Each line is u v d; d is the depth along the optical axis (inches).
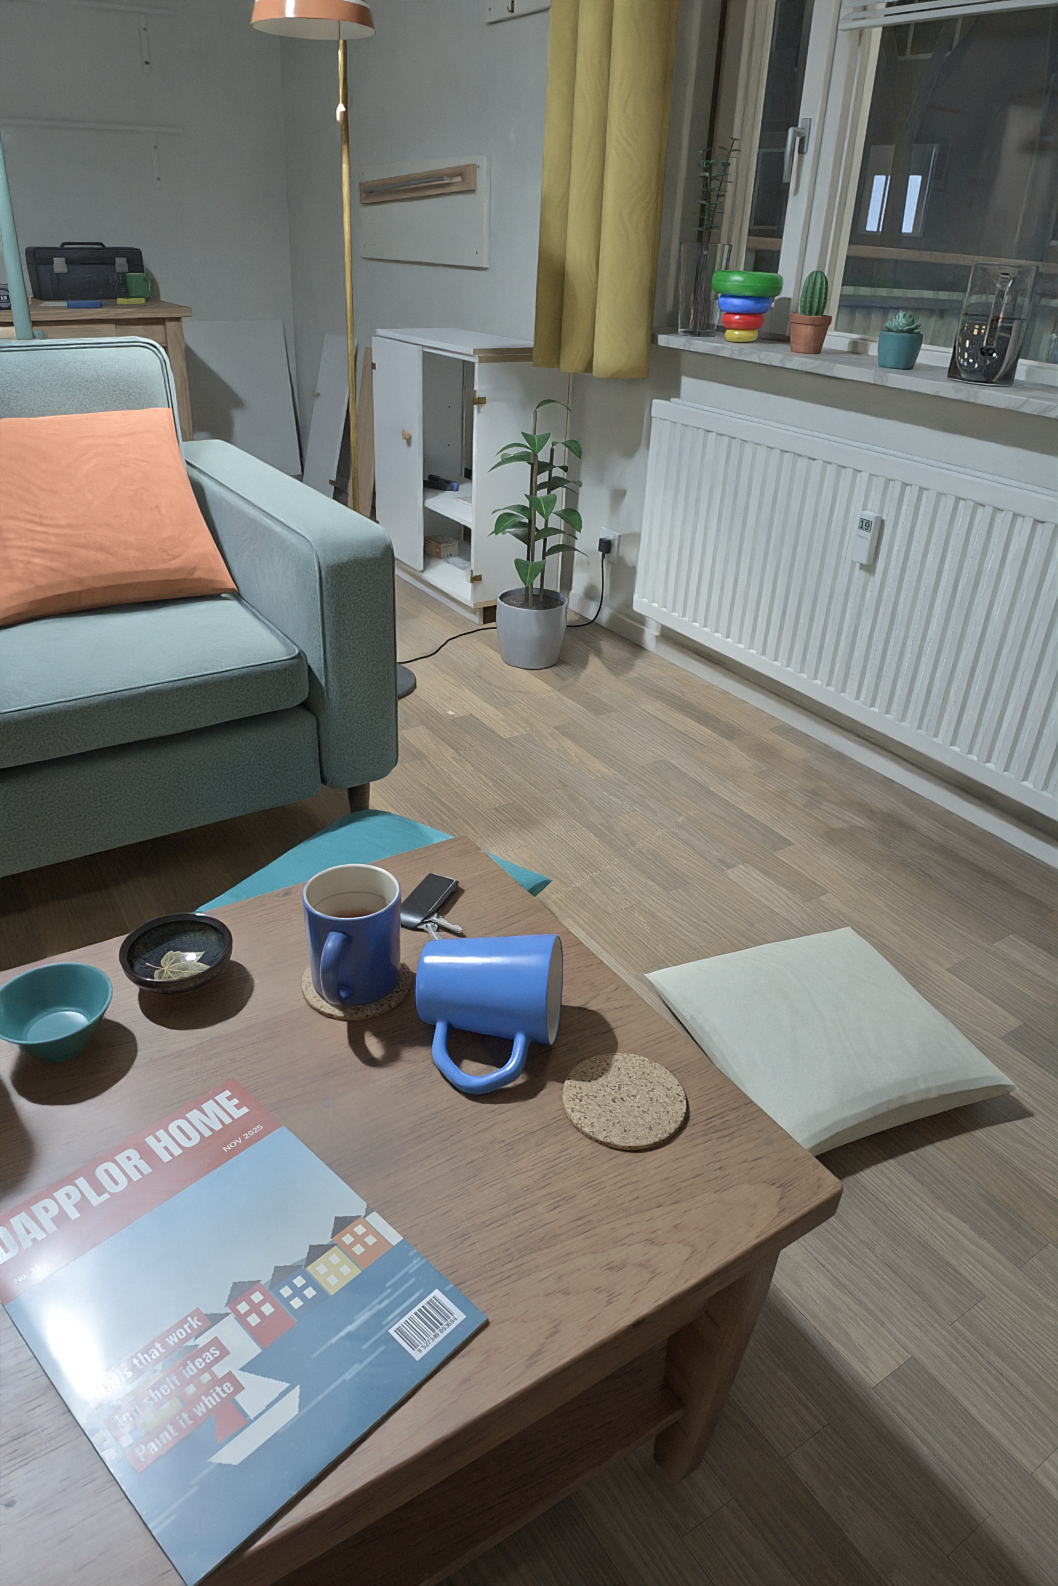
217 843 72.16
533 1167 27.84
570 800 79.85
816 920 67.09
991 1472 36.31
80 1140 27.84
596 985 34.78
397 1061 31.19
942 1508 35.17
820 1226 45.94
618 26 76.65
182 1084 29.90
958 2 69.00
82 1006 31.68
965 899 69.97
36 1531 19.12
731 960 57.33
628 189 82.66
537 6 98.14
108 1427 20.86
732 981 55.48
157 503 65.83
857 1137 49.13
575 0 80.25
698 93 90.04
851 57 79.03
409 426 112.59
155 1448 20.54
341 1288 24.11
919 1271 43.96
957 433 72.82
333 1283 24.22
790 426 83.39
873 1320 41.81
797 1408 38.40
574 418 111.33
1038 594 66.39
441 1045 30.76
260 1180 26.78
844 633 81.55
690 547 94.27
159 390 72.59
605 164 82.53
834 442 77.43
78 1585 18.34
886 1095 49.22
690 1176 27.78
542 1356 23.02
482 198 114.26
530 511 97.55
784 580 85.28
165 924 34.53
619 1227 26.23
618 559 110.86
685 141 91.57
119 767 58.97
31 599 61.12
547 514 90.70
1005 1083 51.38
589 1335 23.53
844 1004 53.61
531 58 102.13
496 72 107.60
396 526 121.50
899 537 74.80
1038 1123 51.88
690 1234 26.12
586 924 65.67
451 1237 25.75
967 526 69.43
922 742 77.16
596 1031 32.76
